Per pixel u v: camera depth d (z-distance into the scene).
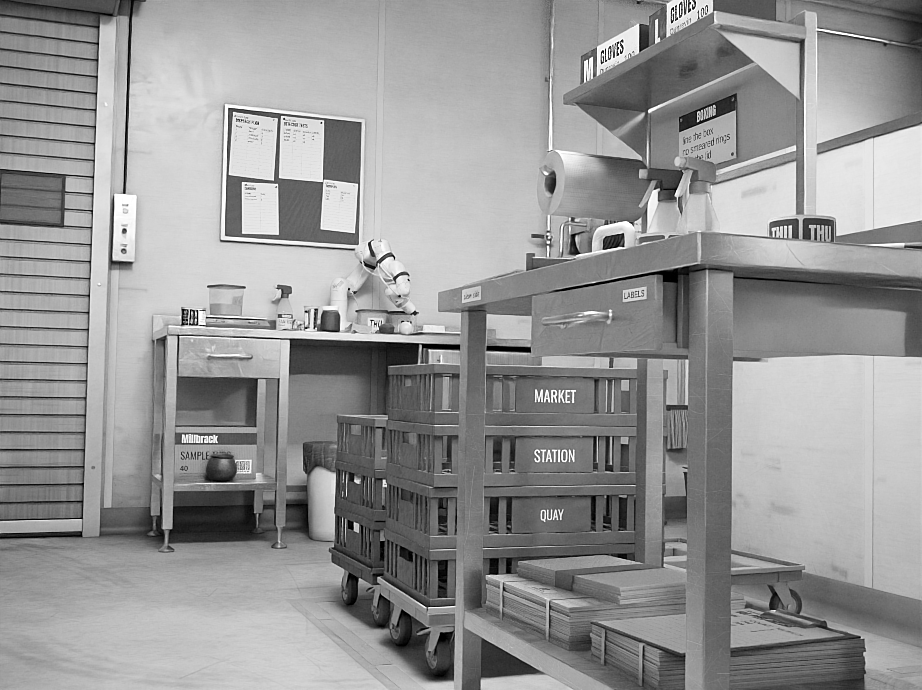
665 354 1.762
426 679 2.472
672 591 1.804
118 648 2.708
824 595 3.275
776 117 1.873
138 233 4.907
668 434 5.768
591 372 2.587
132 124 4.914
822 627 1.627
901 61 6.556
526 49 5.645
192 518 4.943
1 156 4.657
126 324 4.875
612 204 2.184
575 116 5.736
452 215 5.463
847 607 3.180
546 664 1.698
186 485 4.355
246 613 3.163
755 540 3.611
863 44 6.455
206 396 4.992
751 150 1.937
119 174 4.884
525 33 5.646
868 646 2.876
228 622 3.037
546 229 5.651
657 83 2.063
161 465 4.909
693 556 1.326
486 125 5.548
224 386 5.023
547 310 1.651
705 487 1.309
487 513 2.493
